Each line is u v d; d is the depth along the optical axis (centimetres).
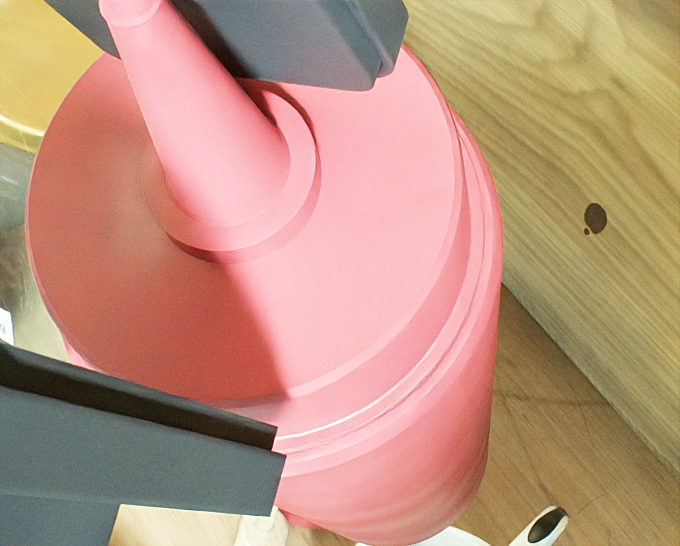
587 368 49.3
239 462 7.0
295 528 41.3
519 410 47.7
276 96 9.3
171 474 6.2
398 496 14.4
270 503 7.7
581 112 44.1
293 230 9.1
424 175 9.2
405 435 10.4
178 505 6.3
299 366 8.8
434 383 10.1
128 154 9.7
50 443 5.0
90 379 5.4
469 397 12.1
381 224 9.1
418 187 9.2
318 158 9.3
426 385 10.1
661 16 38.8
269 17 7.7
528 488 44.8
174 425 6.3
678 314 43.0
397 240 9.1
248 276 9.1
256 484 7.4
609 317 46.8
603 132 43.3
